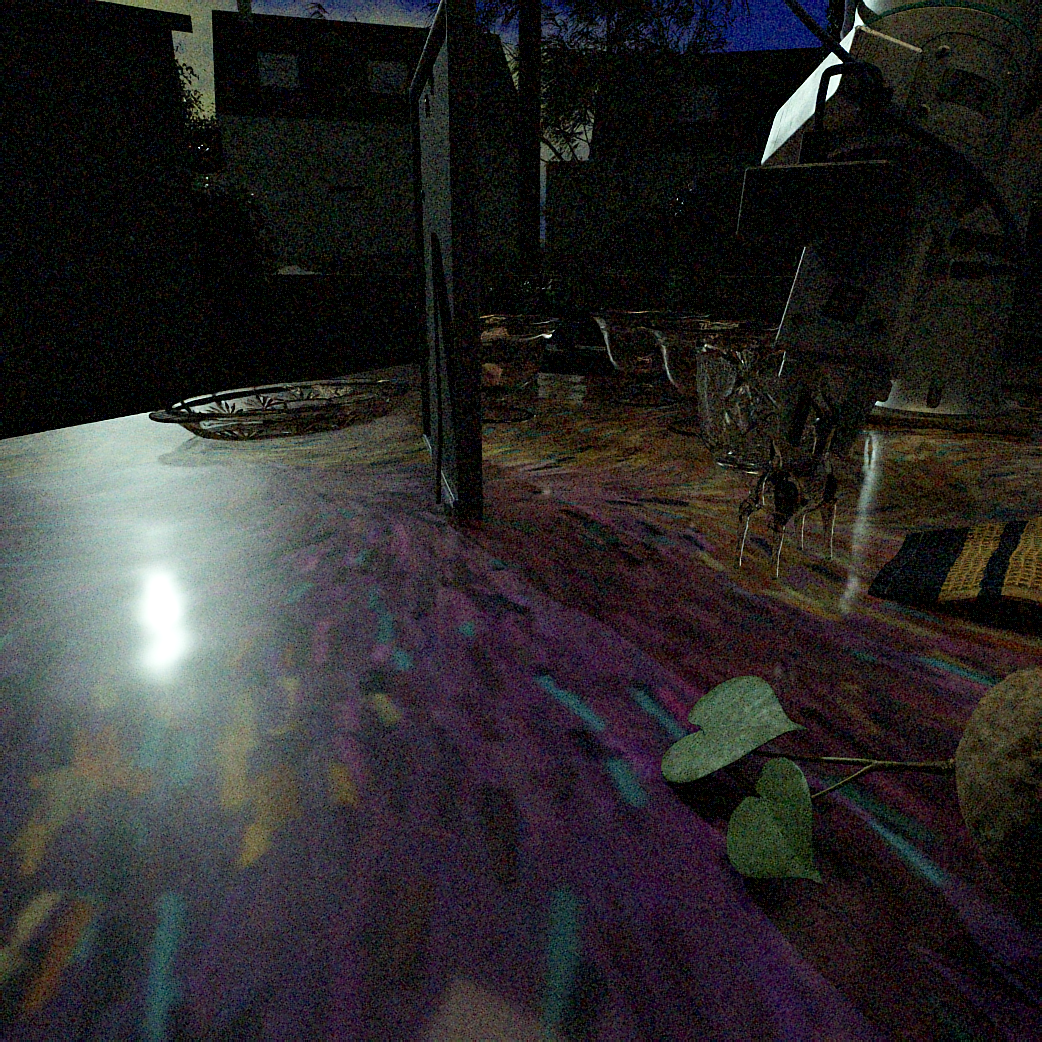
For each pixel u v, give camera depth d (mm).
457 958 195
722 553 469
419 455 710
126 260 3790
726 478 635
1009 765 175
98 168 3597
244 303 7839
